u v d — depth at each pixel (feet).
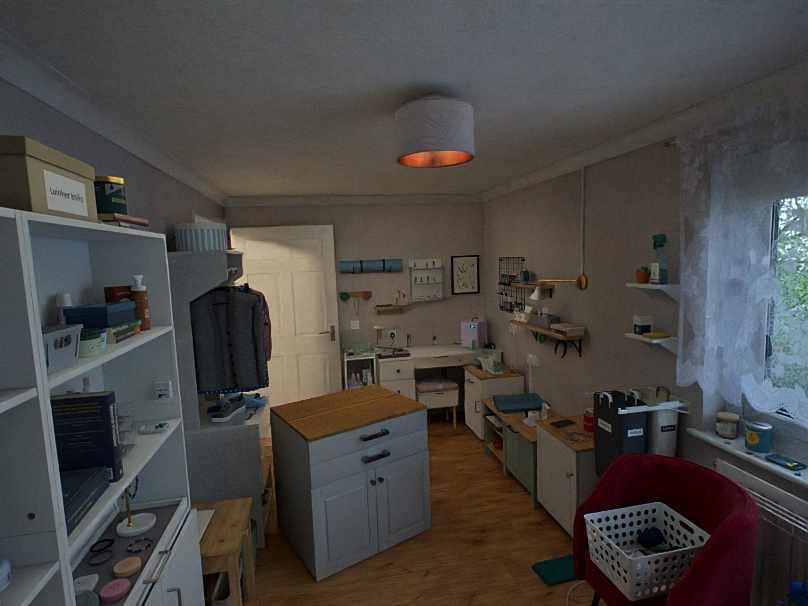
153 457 5.405
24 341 2.691
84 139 5.321
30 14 3.402
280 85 4.964
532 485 9.457
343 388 14.631
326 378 13.938
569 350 10.219
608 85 5.359
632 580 4.976
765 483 5.549
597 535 5.493
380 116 6.195
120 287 4.872
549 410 9.514
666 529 5.868
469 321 14.192
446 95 5.479
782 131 5.360
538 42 4.183
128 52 4.064
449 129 5.114
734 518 4.687
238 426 8.230
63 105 4.834
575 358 9.997
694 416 6.875
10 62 3.943
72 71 4.409
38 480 2.781
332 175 10.426
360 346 14.444
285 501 8.654
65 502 3.202
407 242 14.558
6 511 2.764
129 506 4.960
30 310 2.701
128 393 5.281
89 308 4.125
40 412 2.745
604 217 8.719
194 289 7.855
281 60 4.346
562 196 10.135
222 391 8.502
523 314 11.345
